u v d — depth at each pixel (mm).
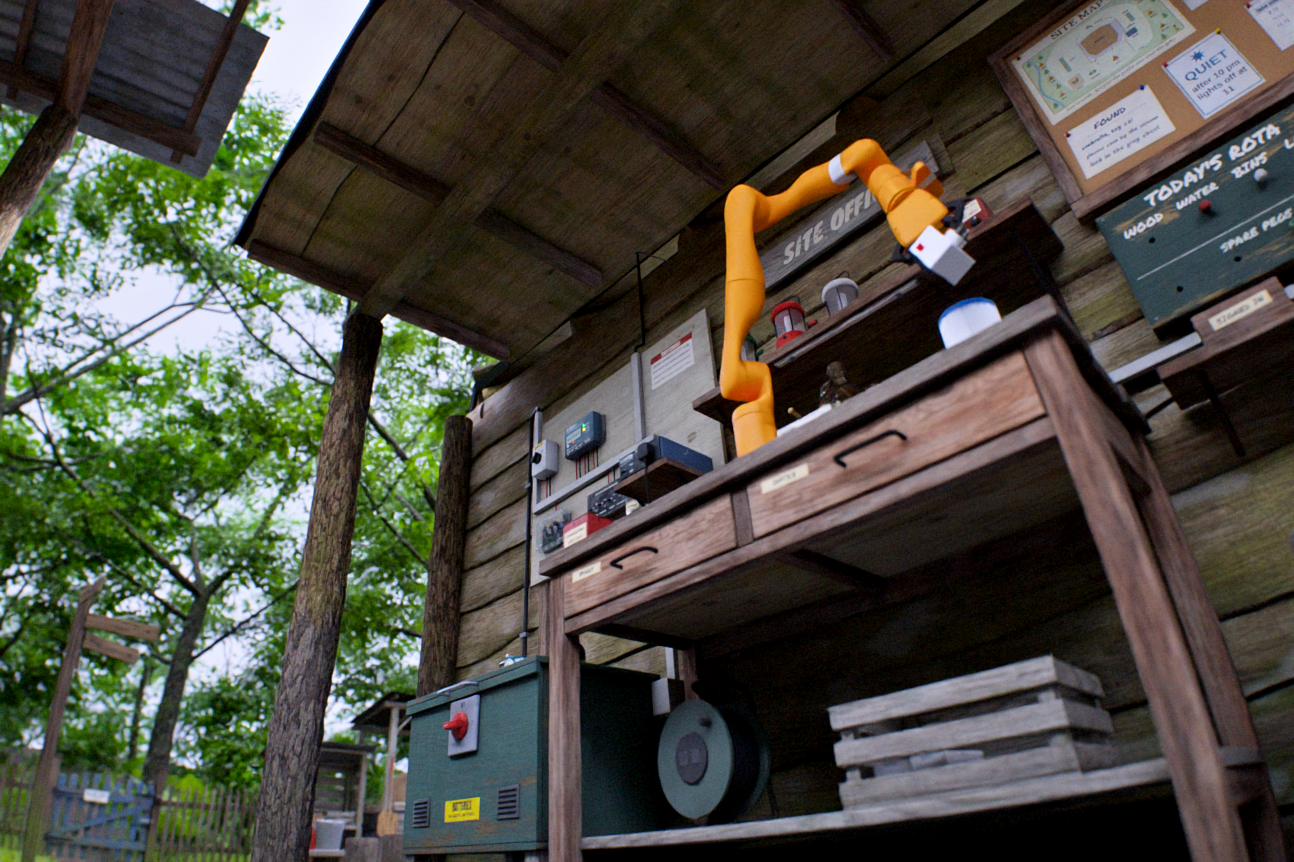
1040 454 1069
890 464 1107
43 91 2253
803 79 2250
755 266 1638
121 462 15774
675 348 2405
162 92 2472
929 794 993
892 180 1382
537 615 2599
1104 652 1230
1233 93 1276
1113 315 1398
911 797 1014
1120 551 823
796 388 1919
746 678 1814
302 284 16142
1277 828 885
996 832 1261
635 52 2136
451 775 1831
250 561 15859
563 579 1666
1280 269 1127
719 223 2534
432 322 3164
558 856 1380
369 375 2755
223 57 2369
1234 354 1084
